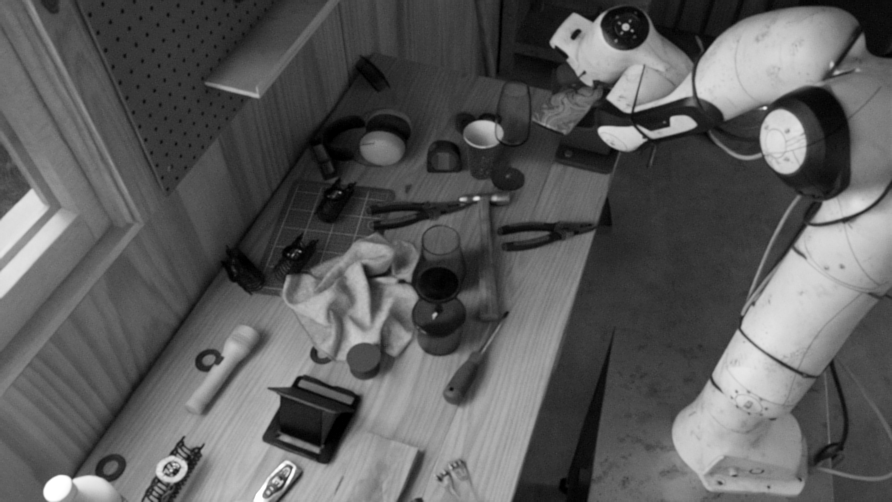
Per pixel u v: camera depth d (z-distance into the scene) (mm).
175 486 1068
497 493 1097
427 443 1148
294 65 1447
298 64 1461
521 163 1548
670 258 2539
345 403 1183
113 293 1101
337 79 1655
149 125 1040
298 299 1313
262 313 1304
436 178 1519
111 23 919
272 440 1143
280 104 1435
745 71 852
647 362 1343
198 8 1075
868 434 2124
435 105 1668
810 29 774
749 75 849
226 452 1139
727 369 932
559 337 1272
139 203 1079
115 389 1170
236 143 1319
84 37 895
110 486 928
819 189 752
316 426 1113
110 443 1148
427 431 1161
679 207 2691
